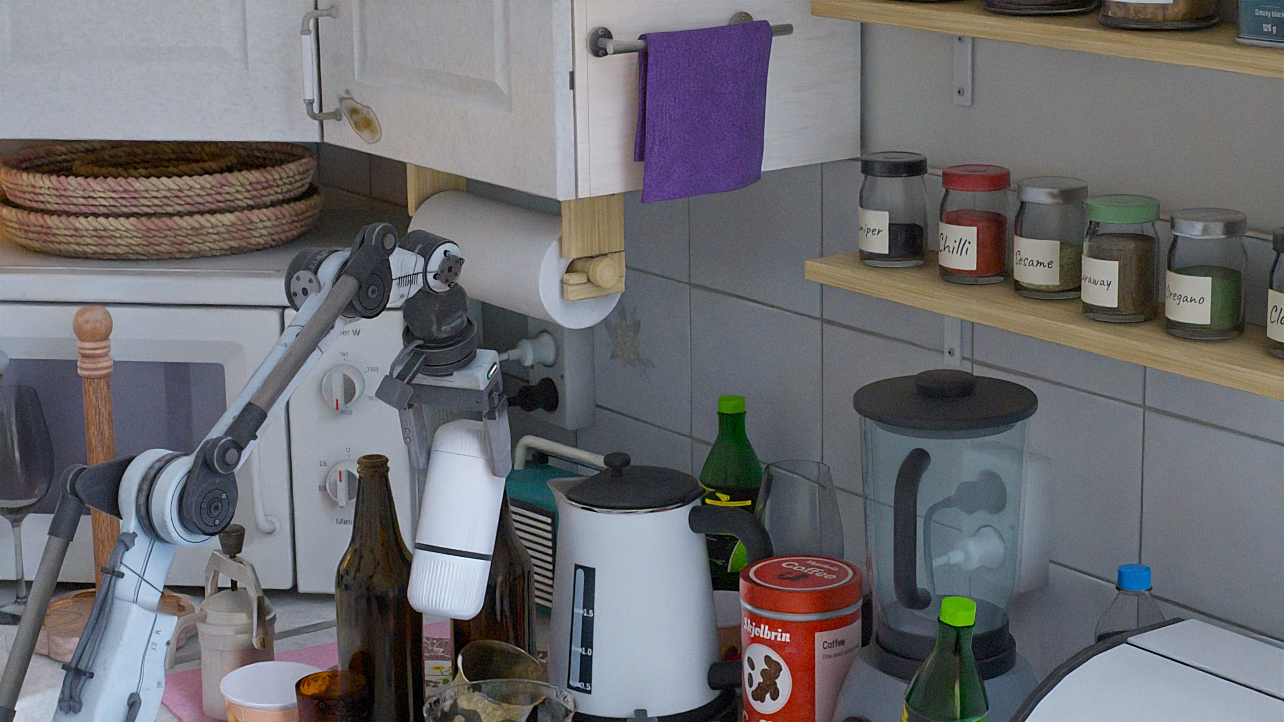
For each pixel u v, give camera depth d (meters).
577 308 2.469
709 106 2.335
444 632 2.683
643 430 2.865
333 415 2.716
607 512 2.352
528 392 2.910
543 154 2.337
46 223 2.777
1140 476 2.291
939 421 2.088
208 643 2.453
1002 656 2.166
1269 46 1.991
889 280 2.334
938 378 2.141
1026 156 2.352
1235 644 2.114
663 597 2.364
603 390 2.914
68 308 2.733
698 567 2.388
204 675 2.470
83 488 1.907
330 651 2.636
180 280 2.708
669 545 2.361
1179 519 2.261
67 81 2.668
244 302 2.703
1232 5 2.141
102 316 2.606
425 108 2.480
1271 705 2.002
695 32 2.317
